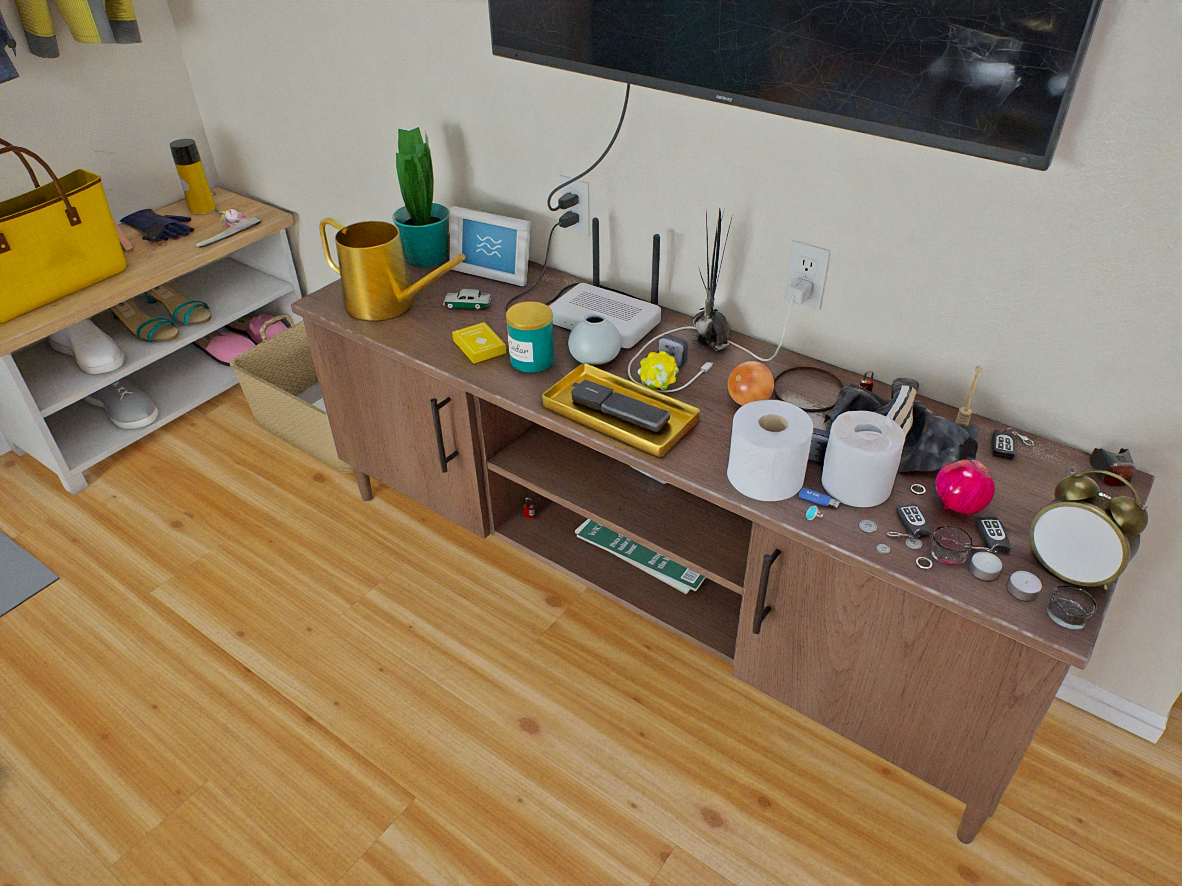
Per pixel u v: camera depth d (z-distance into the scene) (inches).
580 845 57.90
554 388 59.21
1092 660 62.79
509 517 72.99
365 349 67.66
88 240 78.98
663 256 66.87
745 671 60.15
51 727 65.35
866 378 60.93
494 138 70.87
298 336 94.27
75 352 84.12
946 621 47.17
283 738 64.35
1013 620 44.46
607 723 64.93
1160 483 53.27
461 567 77.17
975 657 47.27
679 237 65.06
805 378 61.03
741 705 65.95
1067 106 43.58
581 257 71.97
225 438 91.70
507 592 74.87
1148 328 49.14
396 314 68.04
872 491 50.13
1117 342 50.51
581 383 59.09
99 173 87.97
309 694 67.25
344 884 56.17
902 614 48.80
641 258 68.26
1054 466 53.51
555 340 65.26
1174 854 56.88
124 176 90.08
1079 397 53.48
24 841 58.65
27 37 77.80
